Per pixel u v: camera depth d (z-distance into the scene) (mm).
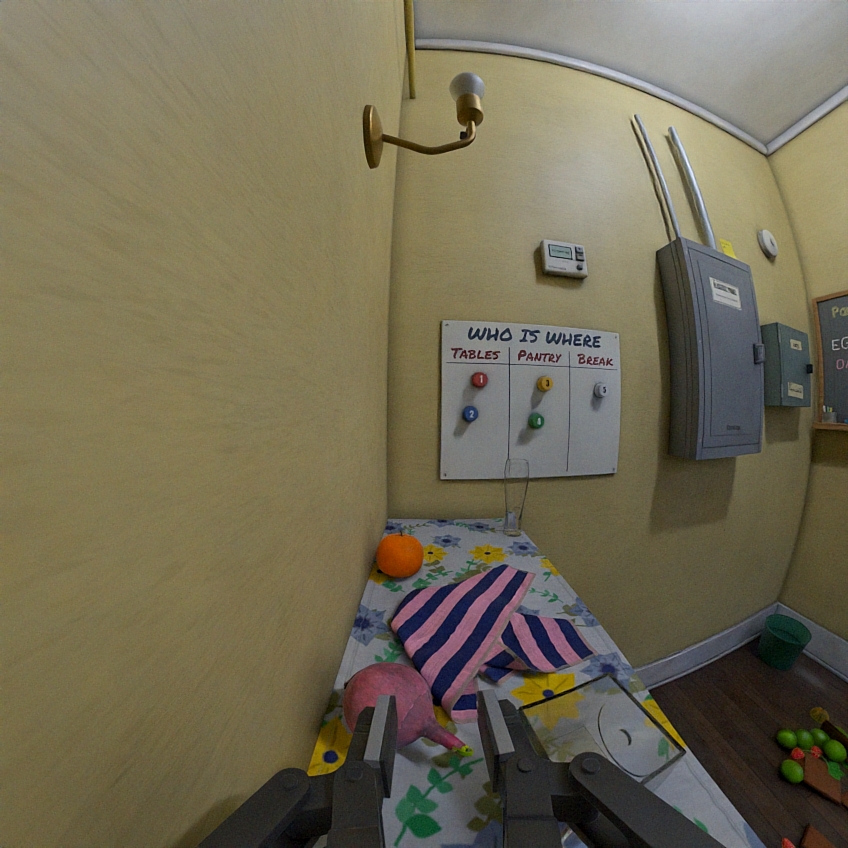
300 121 124
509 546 500
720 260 514
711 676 577
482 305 628
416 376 634
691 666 648
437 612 295
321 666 178
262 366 134
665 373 630
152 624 53
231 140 76
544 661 222
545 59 575
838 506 487
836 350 512
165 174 53
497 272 625
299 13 76
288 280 154
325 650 193
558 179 614
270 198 118
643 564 648
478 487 641
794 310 616
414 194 619
